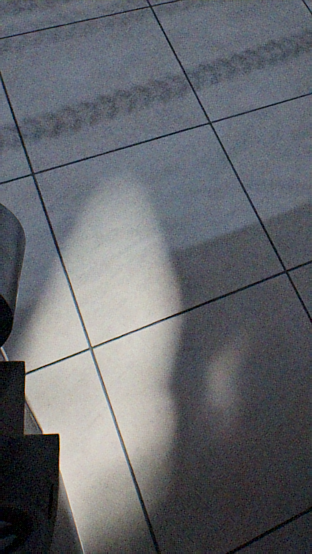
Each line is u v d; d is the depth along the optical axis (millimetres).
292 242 1472
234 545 1126
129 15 1792
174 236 1438
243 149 1595
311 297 1404
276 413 1258
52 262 1363
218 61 1744
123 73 1674
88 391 1231
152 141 1570
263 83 1724
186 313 1344
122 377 1255
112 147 1544
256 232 1473
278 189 1545
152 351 1291
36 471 96
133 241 1417
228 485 1176
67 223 1418
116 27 1760
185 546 1114
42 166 1488
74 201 1450
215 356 1303
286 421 1253
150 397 1242
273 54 1788
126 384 1249
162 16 1808
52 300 1319
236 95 1688
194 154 1566
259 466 1201
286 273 1429
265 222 1490
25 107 1572
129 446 1189
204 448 1205
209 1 1868
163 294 1359
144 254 1403
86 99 1611
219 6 1862
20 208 1422
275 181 1557
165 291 1364
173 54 1735
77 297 1330
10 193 1438
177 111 1631
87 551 1090
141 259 1396
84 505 1127
